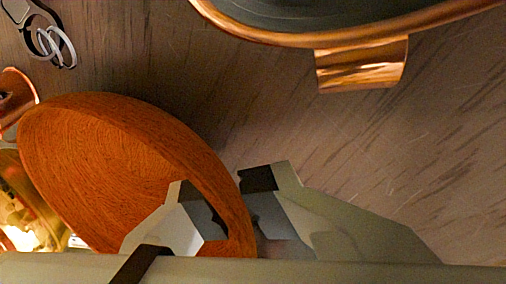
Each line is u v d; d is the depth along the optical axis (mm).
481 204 64
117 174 155
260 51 78
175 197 84
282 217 65
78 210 159
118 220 151
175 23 91
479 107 56
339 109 73
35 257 84
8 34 169
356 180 80
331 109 74
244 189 70
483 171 61
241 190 70
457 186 65
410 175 70
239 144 100
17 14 135
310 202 54
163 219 77
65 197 160
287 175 65
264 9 50
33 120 118
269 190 64
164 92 111
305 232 60
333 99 72
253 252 64
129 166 147
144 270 51
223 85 91
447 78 57
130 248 72
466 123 58
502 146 57
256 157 99
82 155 158
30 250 187
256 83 84
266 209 66
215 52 87
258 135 93
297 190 59
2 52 189
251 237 64
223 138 104
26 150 139
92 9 112
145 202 144
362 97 68
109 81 130
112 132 140
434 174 67
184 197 82
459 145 61
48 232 194
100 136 146
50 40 124
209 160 67
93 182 161
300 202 55
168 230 77
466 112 58
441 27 53
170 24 92
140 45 105
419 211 74
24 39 142
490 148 58
